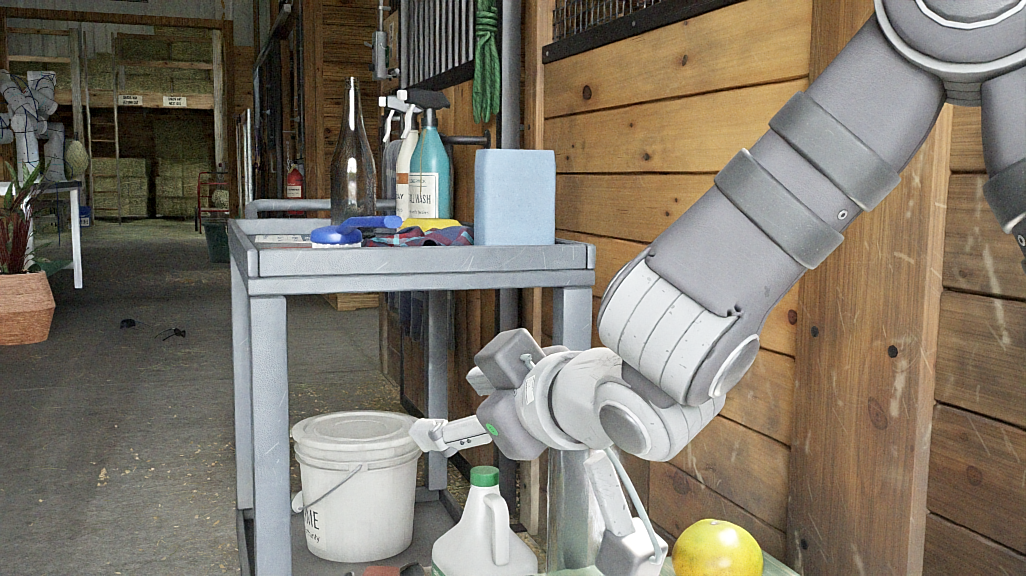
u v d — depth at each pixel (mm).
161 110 18718
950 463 1057
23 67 17409
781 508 1372
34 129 5883
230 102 13284
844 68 299
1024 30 265
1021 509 966
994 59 271
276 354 1142
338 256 1149
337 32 7133
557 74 2175
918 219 1065
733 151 1467
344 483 1735
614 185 1893
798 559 1302
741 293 311
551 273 1242
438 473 2066
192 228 15986
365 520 1752
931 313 1066
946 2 272
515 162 1284
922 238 1060
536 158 1296
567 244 1251
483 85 2311
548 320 2281
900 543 1108
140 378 4203
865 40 297
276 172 9132
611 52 1888
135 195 17633
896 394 1108
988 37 269
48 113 6305
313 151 7241
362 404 3764
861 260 1159
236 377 1902
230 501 2630
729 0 1454
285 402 1153
